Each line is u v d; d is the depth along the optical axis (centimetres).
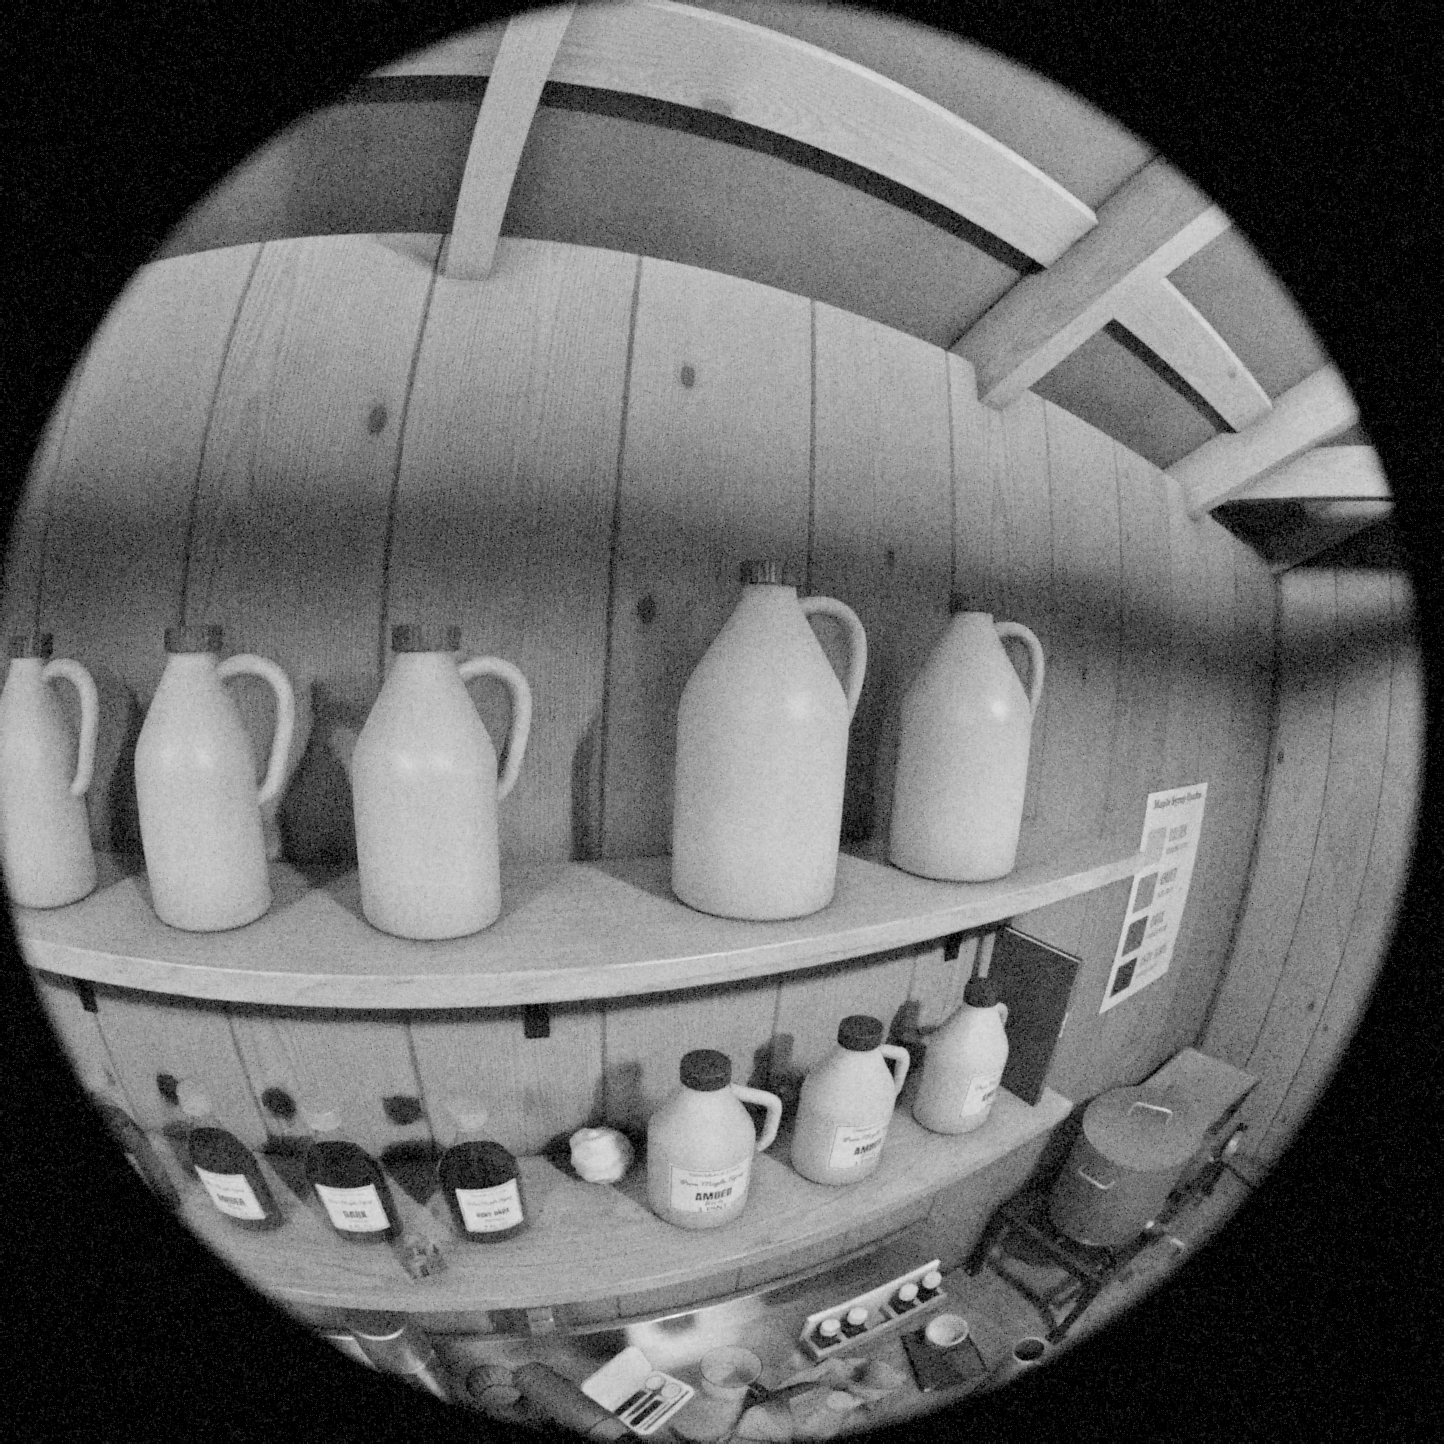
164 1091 40.0
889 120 37.0
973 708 50.9
